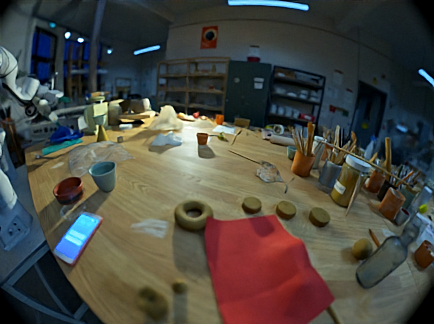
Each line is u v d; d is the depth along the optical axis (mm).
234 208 390
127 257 214
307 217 354
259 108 2446
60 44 1810
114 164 400
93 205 313
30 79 295
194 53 2911
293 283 168
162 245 259
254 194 454
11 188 188
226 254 255
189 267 222
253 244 280
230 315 138
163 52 4807
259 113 2479
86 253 187
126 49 4273
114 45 3708
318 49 1948
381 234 229
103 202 334
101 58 3482
